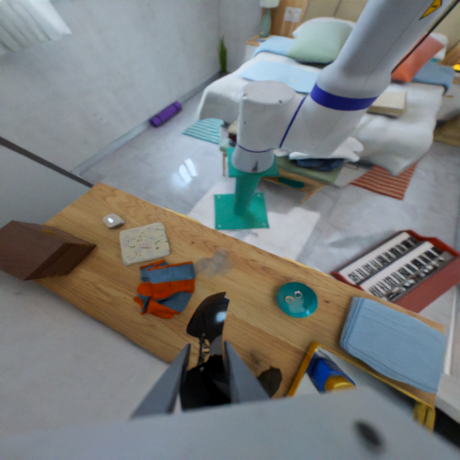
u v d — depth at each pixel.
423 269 1.023
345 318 0.345
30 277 0.309
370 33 0.224
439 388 0.514
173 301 0.349
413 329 0.310
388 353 0.294
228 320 0.343
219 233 0.428
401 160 0.922
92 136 1.424
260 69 1.088
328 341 0.327
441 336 0.305
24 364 0.219
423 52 0.919
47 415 0.182
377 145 0.908
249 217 1.314
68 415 0.189
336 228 1.285
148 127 1.816
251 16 1.616
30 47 0.843
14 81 0.932
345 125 0.350
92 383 0.232
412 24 0.206
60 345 0.266
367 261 1.112
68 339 0.282
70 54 1.044
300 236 1.256
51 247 0.328
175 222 0.442
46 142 1.200
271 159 0.582
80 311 0.359
